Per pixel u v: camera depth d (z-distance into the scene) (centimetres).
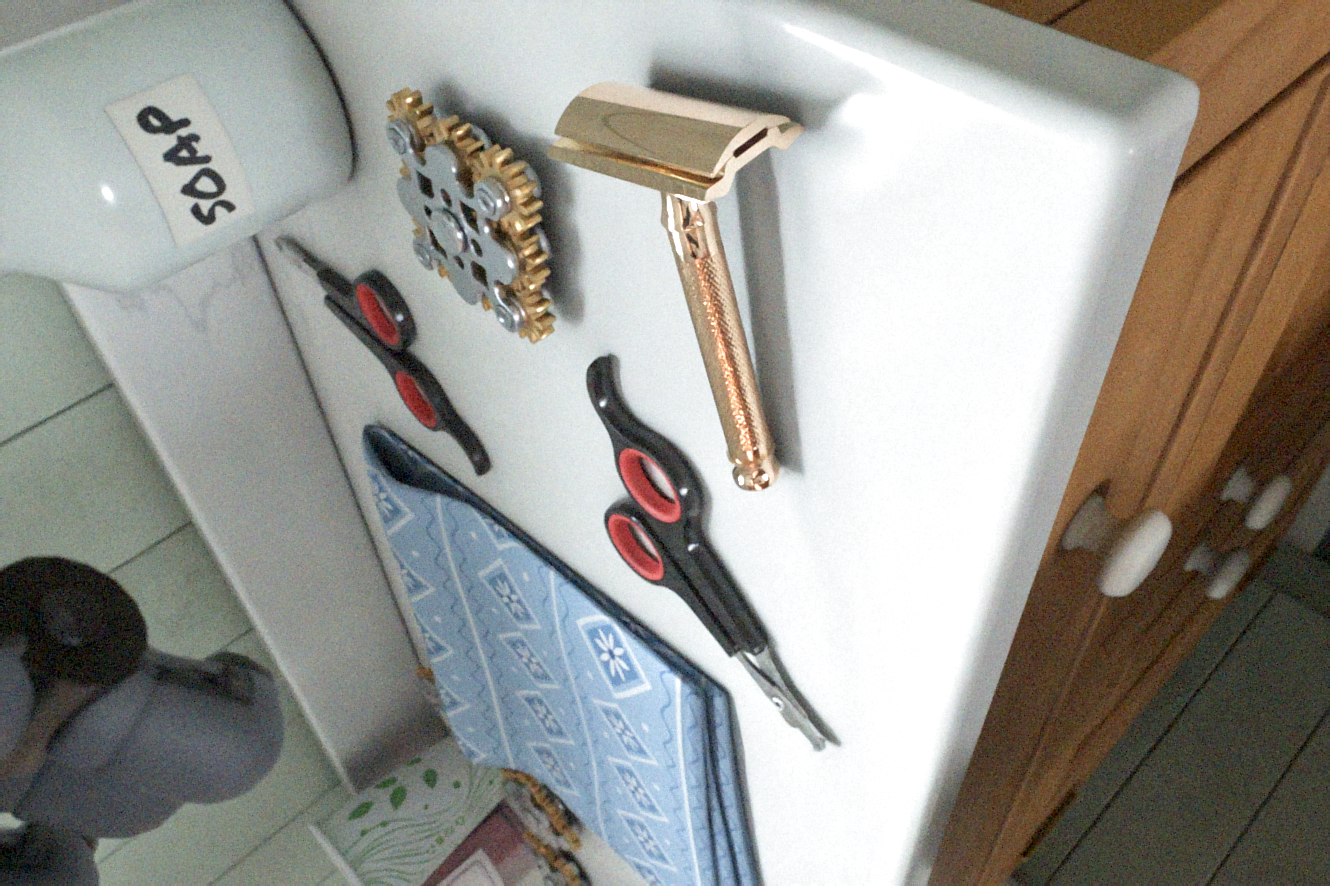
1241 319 35.8
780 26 18.2
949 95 16.5
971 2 17.5
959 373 19.6
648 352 27.3
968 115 16.4
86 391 47.2
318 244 40.9
